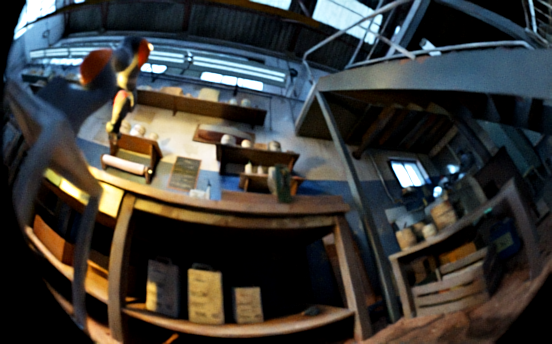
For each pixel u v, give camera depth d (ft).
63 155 0.488
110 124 2.147
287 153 5.962
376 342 0.991
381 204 6.704
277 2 13.922
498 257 0.883
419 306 1.401
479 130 11.943
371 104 7.183
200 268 3.107
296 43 16.411
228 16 13.646
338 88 5.156
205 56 6.957
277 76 8.308
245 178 4.965
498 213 1.876
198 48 12.290
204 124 6.785
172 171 4.771
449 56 1.873
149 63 6.311
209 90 7.469
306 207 2.845
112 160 3.512
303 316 1.840
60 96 0.589
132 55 1.982
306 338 1.667
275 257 4.064
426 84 2.322
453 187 7.464
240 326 1.342
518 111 1.658
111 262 0.946
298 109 9.966
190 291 1.542
